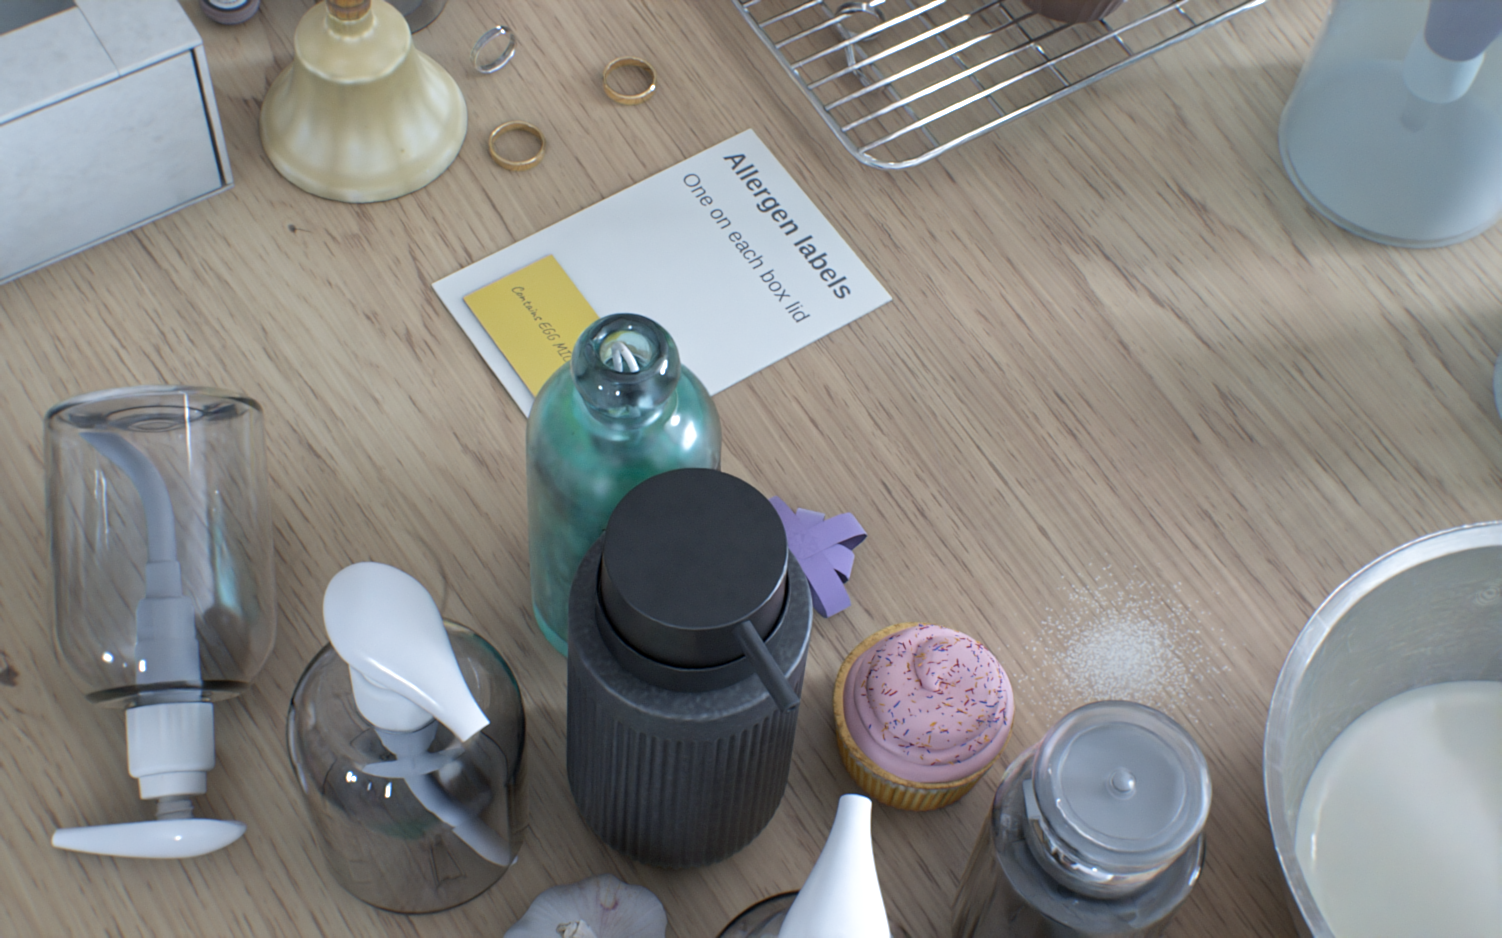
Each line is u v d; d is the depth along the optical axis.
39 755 0.783
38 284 0.881
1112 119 0.954
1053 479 0.863
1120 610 0.836
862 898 0.615
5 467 0.839
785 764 0.736
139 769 0.751
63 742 0.786
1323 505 0.864
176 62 0.837
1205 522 0.857
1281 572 0.848
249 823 0.775
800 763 0.798
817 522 0.829
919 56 0.966
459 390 0.868
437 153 0.915
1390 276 0.921
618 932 0.717
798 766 0.797
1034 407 0.879
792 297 0.897
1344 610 0.732
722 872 0.776
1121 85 0.964
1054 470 0.865
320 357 0.872
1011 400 0.880
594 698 0.673
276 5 0.959
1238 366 0.894
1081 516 0.856
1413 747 0.779
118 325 0.874
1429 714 0.786
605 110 0.941
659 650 0.642
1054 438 0.872
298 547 0.830
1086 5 0.941
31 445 0.845
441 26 0.959
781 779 0.746
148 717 0.752
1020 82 0.962
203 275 0.888
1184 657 0.828
